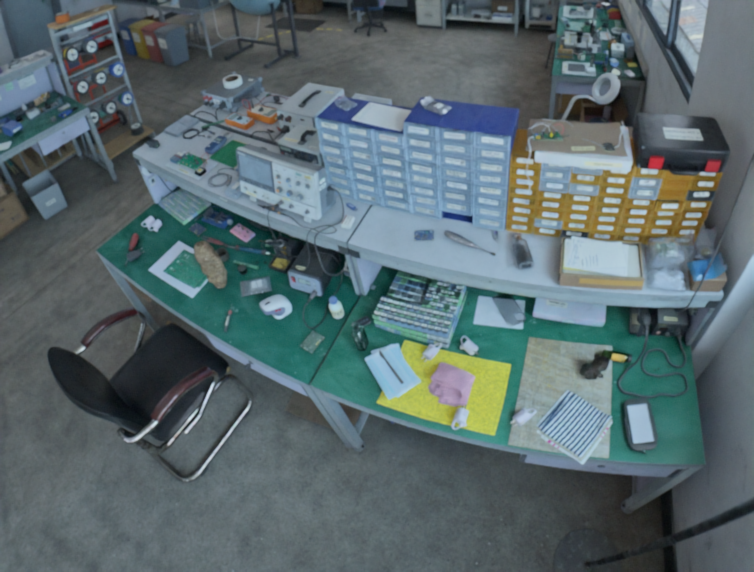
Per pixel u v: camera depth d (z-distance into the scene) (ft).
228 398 4.173
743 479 1.771
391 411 2.811
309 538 2.455
